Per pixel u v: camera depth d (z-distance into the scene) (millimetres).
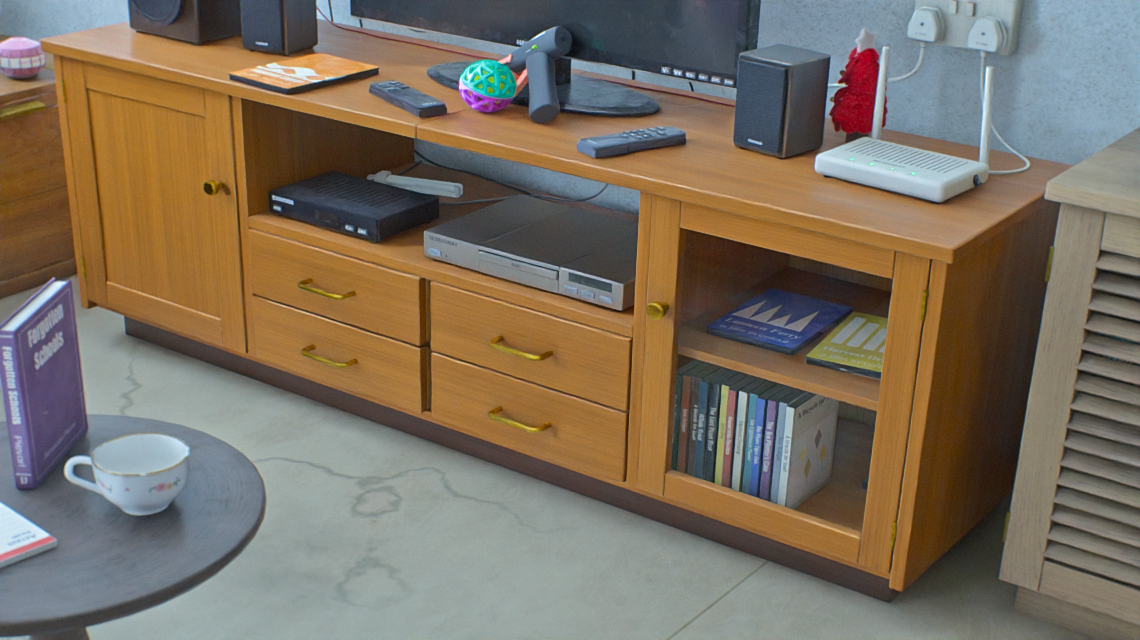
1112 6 2301
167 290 2937
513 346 2499
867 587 2353
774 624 2286
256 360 2887
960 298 2106
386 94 2538
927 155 2244
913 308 2084
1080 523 2167
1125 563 2166
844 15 2538
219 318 2879
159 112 2782
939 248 2018
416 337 2611
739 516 2363
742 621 2291
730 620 2293
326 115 2534
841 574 2372
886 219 2097
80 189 2970
